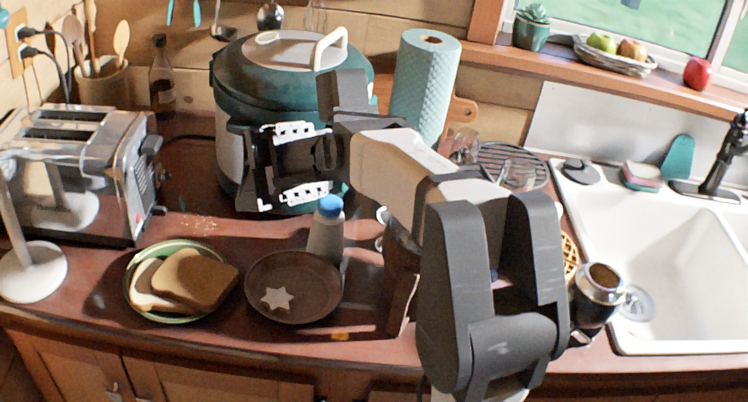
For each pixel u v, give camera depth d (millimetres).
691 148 1222
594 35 1086
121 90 1021
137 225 820
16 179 735
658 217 1195
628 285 1214
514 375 378
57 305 718
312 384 835
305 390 844
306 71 816
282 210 920
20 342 814
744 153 1024
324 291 826
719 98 1132
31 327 809
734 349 810
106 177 740
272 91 791
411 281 715
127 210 776
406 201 422
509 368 341
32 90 871
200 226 904
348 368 750
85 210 778
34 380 934
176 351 824
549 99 1171
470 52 1060
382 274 877
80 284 759
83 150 731
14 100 812
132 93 1172
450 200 354
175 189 970
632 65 1070
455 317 322
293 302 800
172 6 1011
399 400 858
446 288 325
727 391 898
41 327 811
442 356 340
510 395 366
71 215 783
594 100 1167
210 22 1071
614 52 1095
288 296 794
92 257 807
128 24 1064
